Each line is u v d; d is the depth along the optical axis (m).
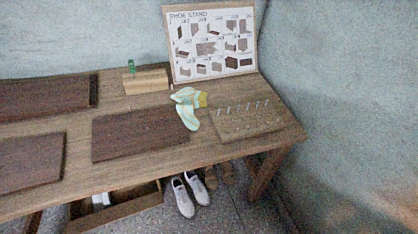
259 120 0.907
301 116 1.044
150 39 1.080
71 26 0.930
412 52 0.601
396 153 0.675
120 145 0.787
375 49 0.671
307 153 1.055
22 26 0.892
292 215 1.295
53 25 0.910
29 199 0.663
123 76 0.960
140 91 0.988
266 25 1.167
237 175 1.570
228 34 1.057
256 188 1.303
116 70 1.096
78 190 0.686
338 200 0.928
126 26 0.998
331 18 0.788
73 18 0.911
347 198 0.880
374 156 0.737
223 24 1.037
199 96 0.998
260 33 1.235
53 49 0.975
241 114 0.923
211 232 1.311
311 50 0.905
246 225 1.351
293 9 0.956
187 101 0.973
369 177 0.770
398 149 0.668
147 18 1.001
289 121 0.943
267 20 1.150
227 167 1.590
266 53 1.217
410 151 0.645
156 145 0.797
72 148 0.784
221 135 0.841
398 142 0.664
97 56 1.058
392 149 0.682
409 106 0.624
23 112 0.818
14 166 0.712
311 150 1.024
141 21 1.003
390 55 0.640
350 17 0.723
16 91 0.886
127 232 1.281
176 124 0.869
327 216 1.012
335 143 0.880
